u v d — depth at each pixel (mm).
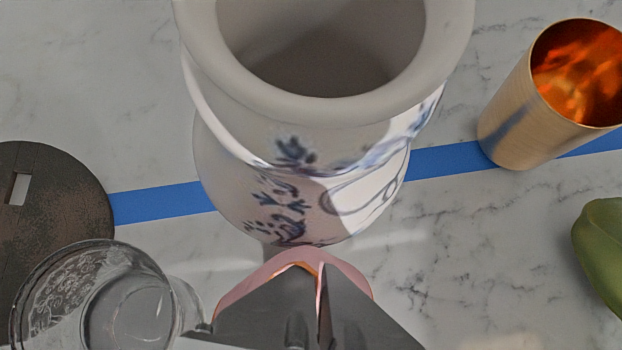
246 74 182
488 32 460
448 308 388
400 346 165
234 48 290
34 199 383
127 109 417
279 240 318
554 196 420
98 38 433
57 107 414
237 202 298
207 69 180
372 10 275
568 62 372
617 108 346
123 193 397
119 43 433
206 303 378
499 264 401
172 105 421
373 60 319
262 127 199
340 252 395
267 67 374
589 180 426
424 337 381
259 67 371
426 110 213
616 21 472
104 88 421
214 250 389
